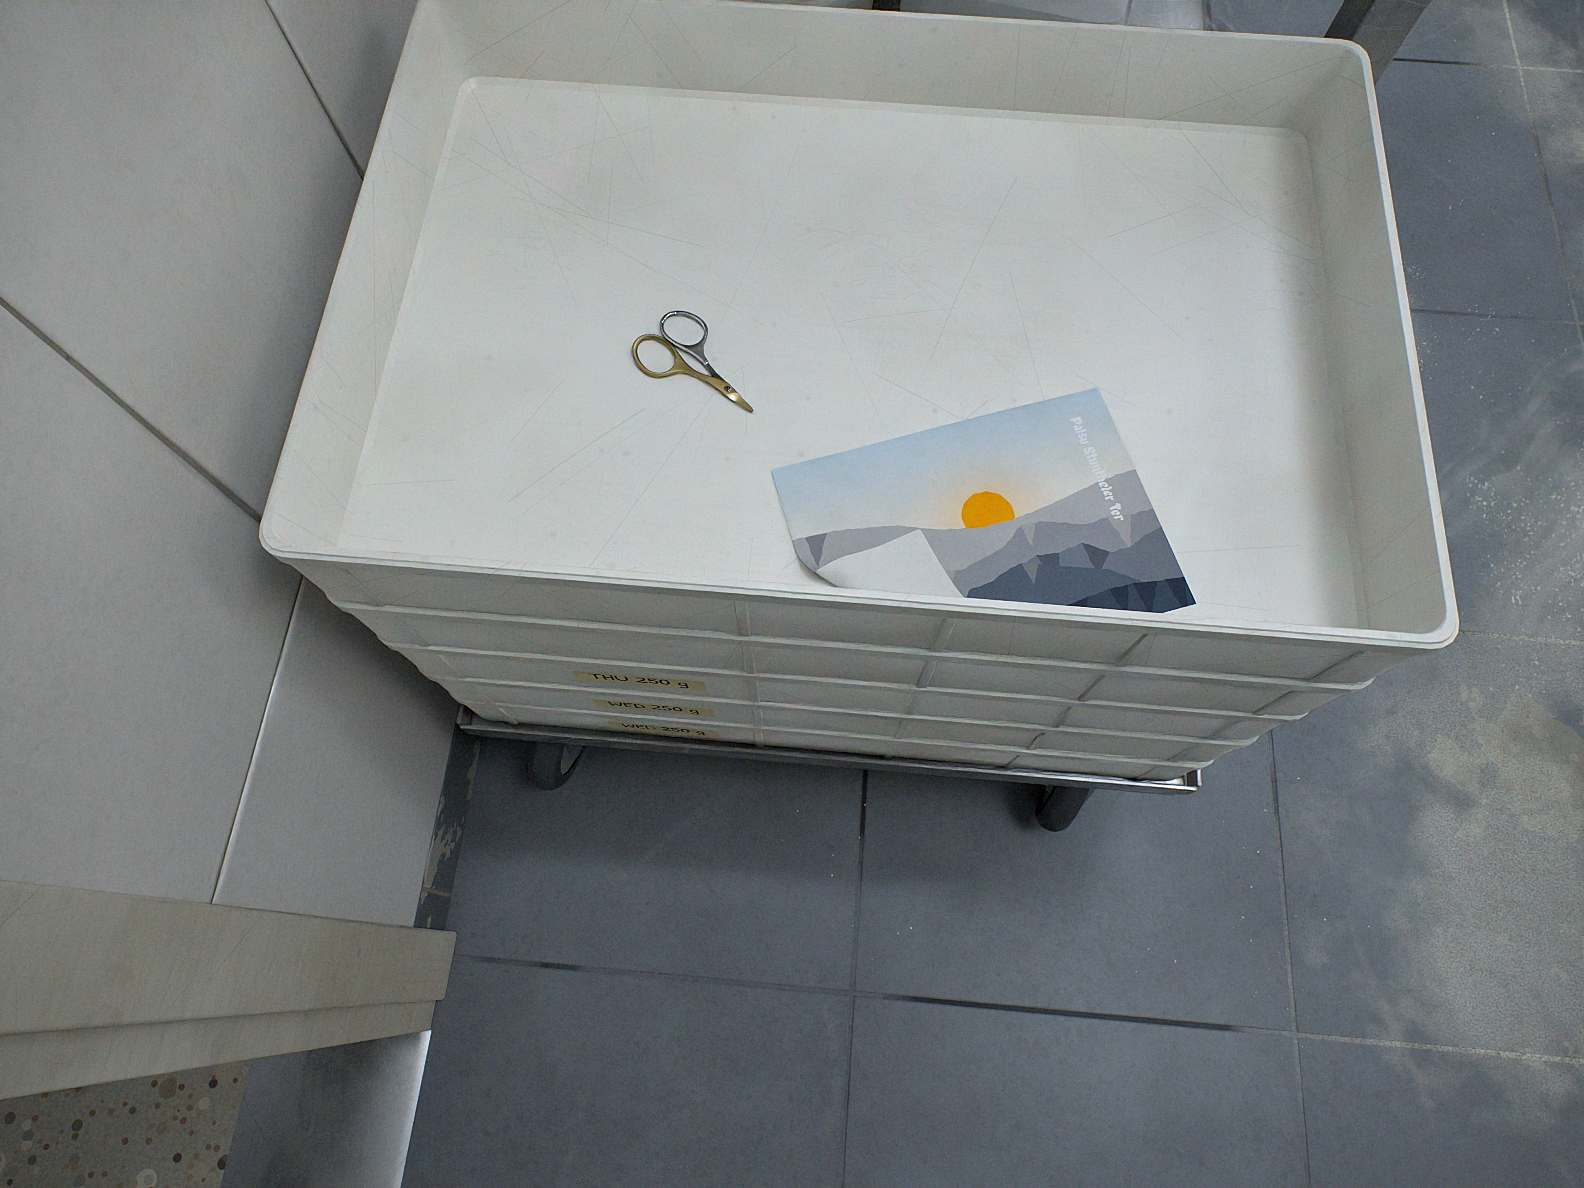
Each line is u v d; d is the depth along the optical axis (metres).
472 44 0.685
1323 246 0.653
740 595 0.504
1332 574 0.579
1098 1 0.809
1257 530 0.589
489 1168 0.889
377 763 0.779
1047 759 0.800
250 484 0.579
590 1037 0.927
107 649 0.473
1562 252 1.243
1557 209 1.266
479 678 0.717
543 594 0.534
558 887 0.974
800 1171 0.888
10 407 0.407
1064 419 0.614
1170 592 0.574
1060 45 0.647
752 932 0.959
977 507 0.593
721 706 0.732
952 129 0.697
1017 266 0.656
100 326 0.452
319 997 0.687
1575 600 1.079
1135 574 0.578
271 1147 0.892
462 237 0.664
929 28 0.644
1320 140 0.670
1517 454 1.142
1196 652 0.531
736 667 0.632
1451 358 1.187
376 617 0.598
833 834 0.992
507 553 0.584
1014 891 0.973
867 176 0.682
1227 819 0.997
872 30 0.649
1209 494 0.597
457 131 0.697
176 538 0.517
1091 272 0.654
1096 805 1.002
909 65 0.671
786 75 0.687
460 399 0.620
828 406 0.618
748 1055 0.921
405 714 0.825
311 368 0.545
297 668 0.647
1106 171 0.684
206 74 0.511
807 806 1.002
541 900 0.970
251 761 0.606
